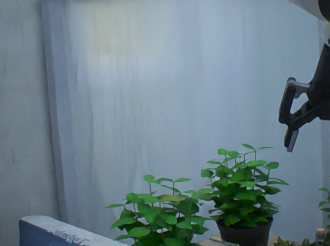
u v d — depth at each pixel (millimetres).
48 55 2017
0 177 1922
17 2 1947
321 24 1158
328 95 663
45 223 1643
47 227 1605
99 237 1532
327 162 1188
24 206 1995
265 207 1017
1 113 1919
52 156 2077
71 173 2071
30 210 2013
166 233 814
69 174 2064
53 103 2031
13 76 1948
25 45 1978
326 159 1189
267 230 1022
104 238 1530
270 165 1033
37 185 2033
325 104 660
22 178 1986
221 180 1002
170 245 747
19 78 1966
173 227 800
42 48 2030
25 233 1648
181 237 832
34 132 2018
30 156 2008
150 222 753
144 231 781
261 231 1004
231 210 1035
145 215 770
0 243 1925
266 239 1025
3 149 1928
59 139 2032
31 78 2001
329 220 1199
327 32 617
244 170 1025
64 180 2049
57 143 2046
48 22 1990
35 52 2009
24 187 1993
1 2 1901
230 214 1005
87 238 1503
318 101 670
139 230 784
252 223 1004
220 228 1031
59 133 2029
